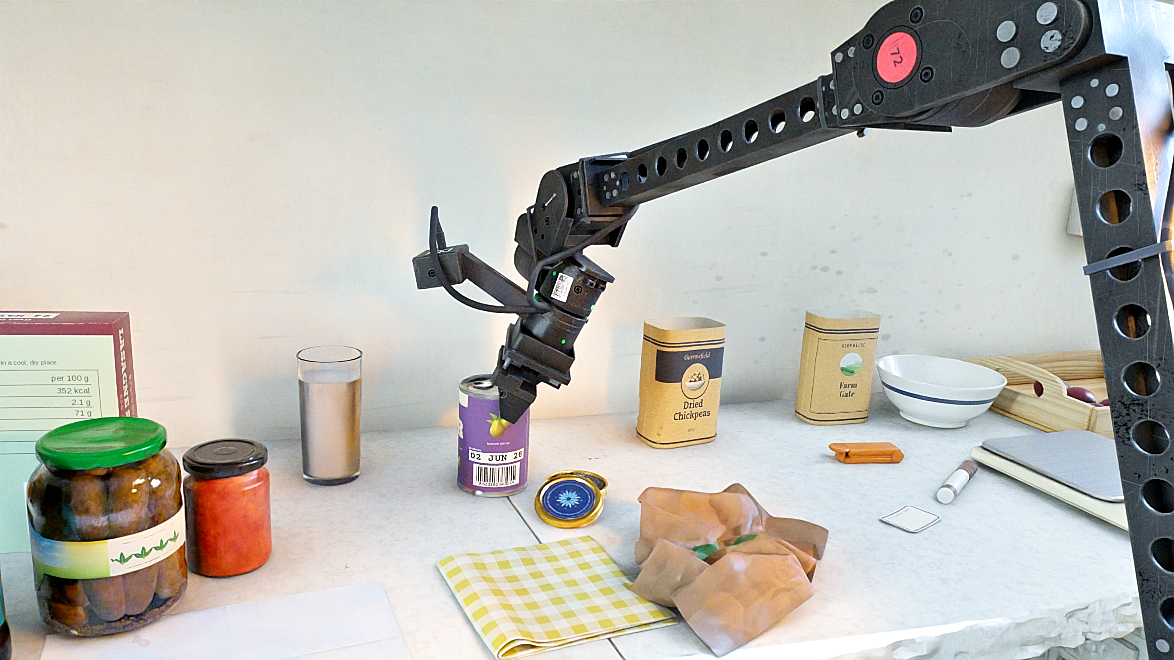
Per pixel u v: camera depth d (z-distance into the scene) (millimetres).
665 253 1139
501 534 802
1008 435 1155
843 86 513
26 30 832
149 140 891
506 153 1030
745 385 1235
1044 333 1430
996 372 1201
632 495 903
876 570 770
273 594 684
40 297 888
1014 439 1048
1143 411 397
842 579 752
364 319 1015
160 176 903
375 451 989
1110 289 405
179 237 923
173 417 963
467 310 1058
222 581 699
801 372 1171
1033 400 1190
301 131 942
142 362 938
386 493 879
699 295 1173
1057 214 1378
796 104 568
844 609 704
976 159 1292
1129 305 425
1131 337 422
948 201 1291
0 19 822
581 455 1007
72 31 845
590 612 670
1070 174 1368
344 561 740
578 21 1025
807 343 1154
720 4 1085
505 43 1000
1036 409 1186
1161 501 420
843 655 643
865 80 486
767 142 594
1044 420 1174
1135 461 402
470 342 1069
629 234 1114
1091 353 1425
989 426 1188
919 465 1030
